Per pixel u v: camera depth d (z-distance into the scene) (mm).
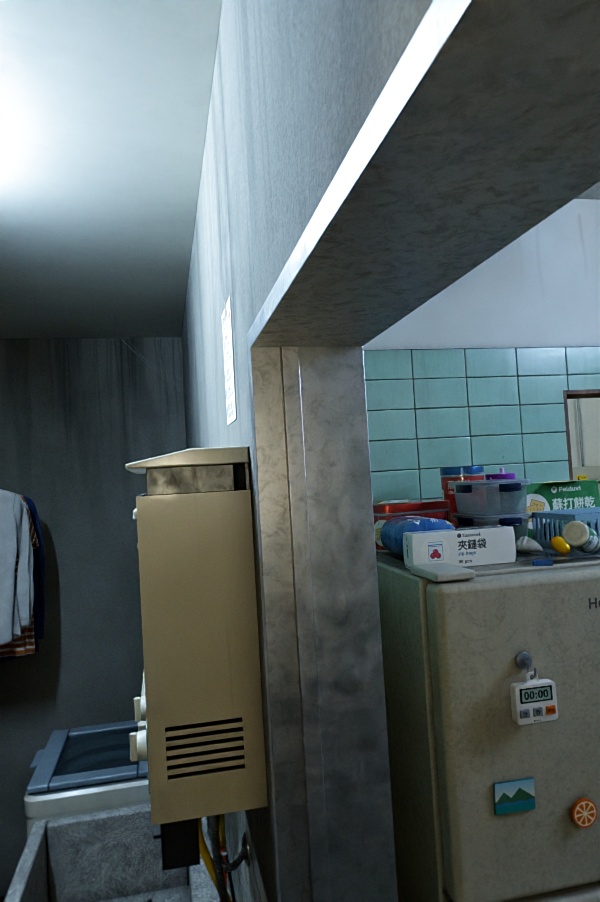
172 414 3257
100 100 1250
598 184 1762
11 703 3032
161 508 929
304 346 872
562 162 381
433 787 1002
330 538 870
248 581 949
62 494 3129
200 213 1646
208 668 930
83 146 1414
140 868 1989
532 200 433
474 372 1753
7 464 3085
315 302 655
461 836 938
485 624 963
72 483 3141
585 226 1850
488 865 944
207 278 1532
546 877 962
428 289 632
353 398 887
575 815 966
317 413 876
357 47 391
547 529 1287
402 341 1716
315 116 495
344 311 698
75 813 2111
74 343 3178
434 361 1730
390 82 328
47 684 3069
